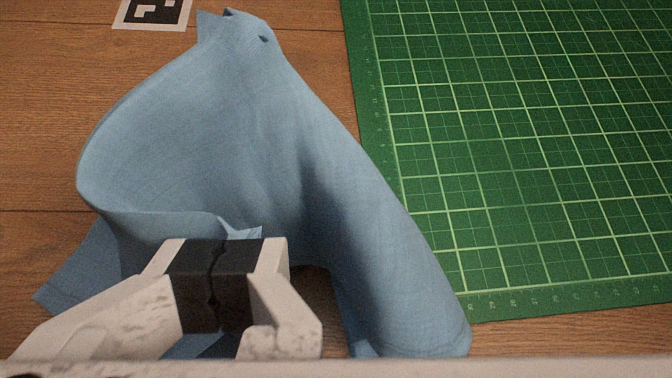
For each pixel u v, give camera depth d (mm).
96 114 273
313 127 115
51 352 68
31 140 261
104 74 289
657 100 307
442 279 168
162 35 309
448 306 165
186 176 128
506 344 221
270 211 143
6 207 239
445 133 280
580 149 281
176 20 317
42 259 227
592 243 249
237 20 97
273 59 103
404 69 305
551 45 327
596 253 246
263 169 124
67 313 77
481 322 224
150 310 86
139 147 109
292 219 150
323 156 120
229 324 96
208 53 99
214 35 99
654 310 235
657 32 342
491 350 220
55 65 290
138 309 84
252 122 112
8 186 246
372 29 322
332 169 121
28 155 256
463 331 177
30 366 57
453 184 262
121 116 100
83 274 219
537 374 54
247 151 119
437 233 246
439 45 319
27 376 54
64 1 320
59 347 69
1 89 278
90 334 71
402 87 297
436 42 320
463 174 266
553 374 54
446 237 245
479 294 230
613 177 272
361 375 54
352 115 286
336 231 138
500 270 238
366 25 324
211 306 95
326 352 214
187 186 132
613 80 313
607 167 276
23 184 247
